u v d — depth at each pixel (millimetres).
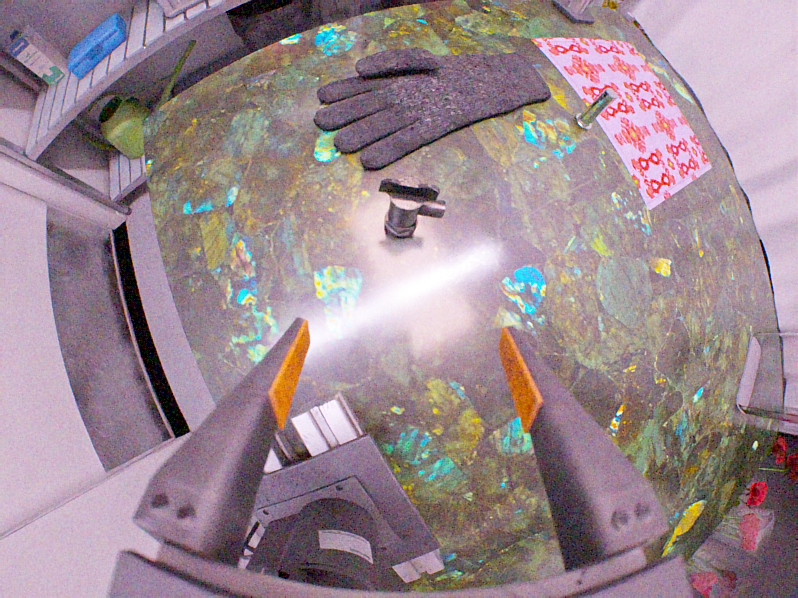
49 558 175
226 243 267
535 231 288
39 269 484
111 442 585
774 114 197
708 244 314
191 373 942
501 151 293
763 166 265
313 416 230
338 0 865
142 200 967
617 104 316
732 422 300
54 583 153
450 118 273
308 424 222
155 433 812
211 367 258
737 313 313
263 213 271
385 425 266
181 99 273
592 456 55
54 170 485
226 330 261
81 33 354
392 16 301
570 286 287
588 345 285
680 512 282
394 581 252
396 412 267
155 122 269
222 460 52
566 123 304
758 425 309
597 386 282
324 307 269
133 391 797
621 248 296
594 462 53
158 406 902
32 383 370
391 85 276
